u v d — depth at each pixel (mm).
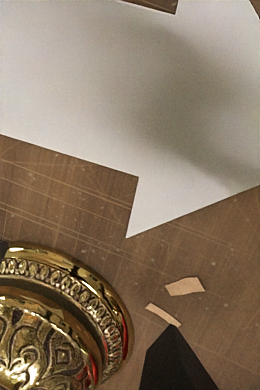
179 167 220
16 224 261
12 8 206
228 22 187
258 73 193
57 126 226
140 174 227
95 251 256
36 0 202
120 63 205
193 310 258
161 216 235
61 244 260
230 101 201
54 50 210
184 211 230
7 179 249
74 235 255
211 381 100
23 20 207
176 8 190
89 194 241
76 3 198
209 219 230
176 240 241
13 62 217
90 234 252
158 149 219
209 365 274
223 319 256
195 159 217
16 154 241
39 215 255
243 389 276
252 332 255
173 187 226
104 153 227
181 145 215
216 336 263
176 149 217
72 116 222
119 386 301
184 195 226
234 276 242
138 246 248
